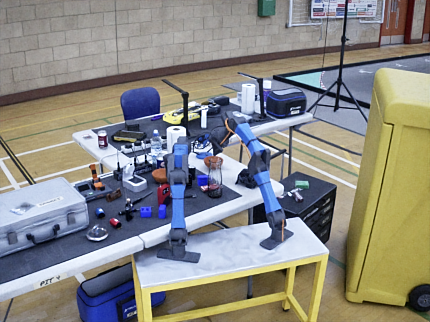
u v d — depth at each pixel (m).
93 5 6.789
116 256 1.934
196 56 8.360
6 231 1.817
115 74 7.469
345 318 2.566
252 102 3.636
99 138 2.934
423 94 2.248
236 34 8.756
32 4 6.191
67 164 4.531
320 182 3.105
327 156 4.800
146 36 7.572
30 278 1.730
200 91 7.109
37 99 6.733
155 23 7.587
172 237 2.010
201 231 3.443
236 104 3.928
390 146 2.238
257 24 8.995
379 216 2.408
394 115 2.168
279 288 2.834
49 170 4.394
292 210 2.751
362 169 2.946
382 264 2.559
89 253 1.905
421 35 13.267
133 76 7.673
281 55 9.691
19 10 6.104
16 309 2.573
